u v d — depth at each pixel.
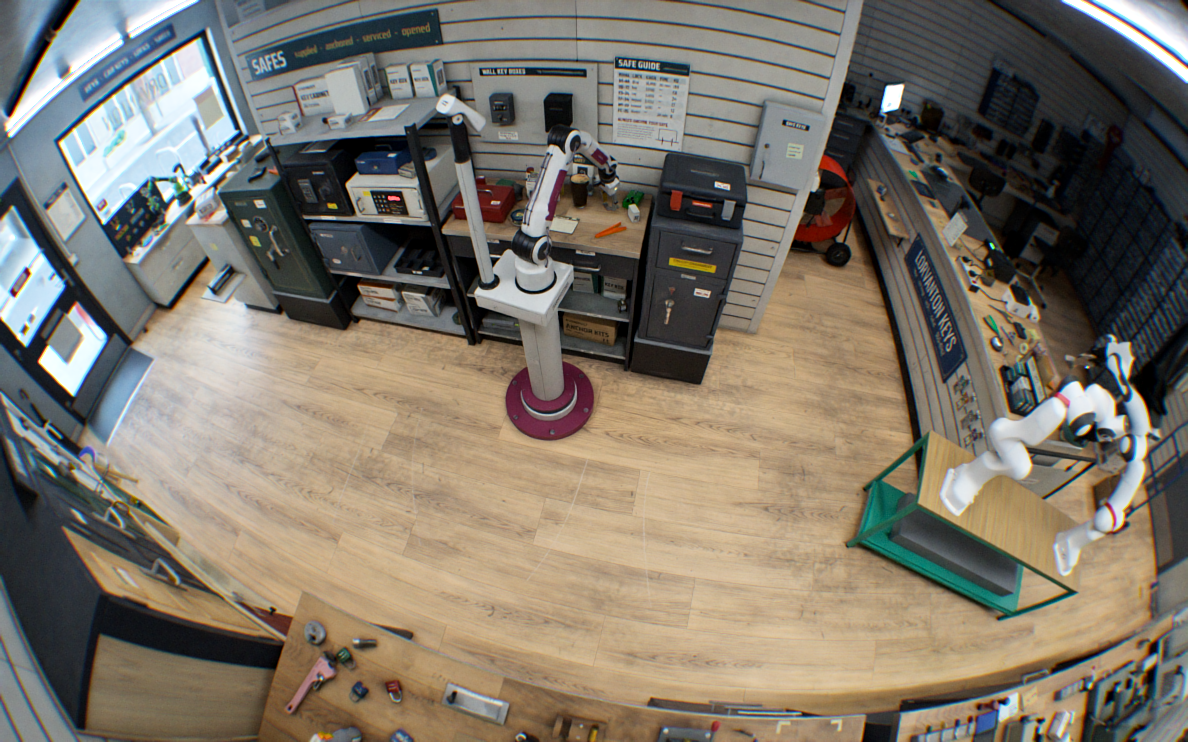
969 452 1.615
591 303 2.279
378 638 0.990
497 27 1.566
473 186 1.374
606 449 2.266
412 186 1.794
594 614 1.778
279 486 2.109
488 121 1.944
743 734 0.824
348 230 2.102
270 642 0.950
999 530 1.226
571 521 2.044
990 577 1.423
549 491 2.136
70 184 1.732
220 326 2.863
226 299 2.400
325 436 2.309
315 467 2.191
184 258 3.047
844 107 3.057
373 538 1.972
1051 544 1.118
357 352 2.669
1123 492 0.759
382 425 2.357
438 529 2.015
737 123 1.698
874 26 2.686
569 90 1.742
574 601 1.815
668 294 2.008
